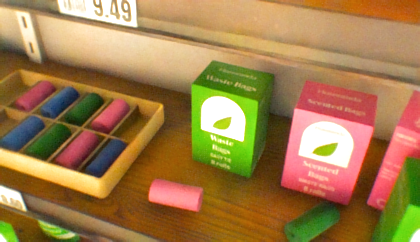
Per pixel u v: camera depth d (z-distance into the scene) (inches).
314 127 17.70
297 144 18.58
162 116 23.76
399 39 9.13
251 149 19.69
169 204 18.77
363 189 20.44
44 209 19.73
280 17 9.84
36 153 20.28
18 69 28.93
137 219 18.63
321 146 18.14
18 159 20.16
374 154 22.56
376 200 19.21
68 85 25.54
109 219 18.59
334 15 9.35
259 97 18.12
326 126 17.44
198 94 19.09
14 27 29.34
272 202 19.62
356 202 19.74
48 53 29.61
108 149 20.39
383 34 9.19
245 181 20.70
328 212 17.81
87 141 21.00
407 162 14.96
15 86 26.38
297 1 10.10
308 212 17.91
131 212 18.95
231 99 18.46
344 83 22.52
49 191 19.86
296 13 9.64
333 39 9.68
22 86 26.81
